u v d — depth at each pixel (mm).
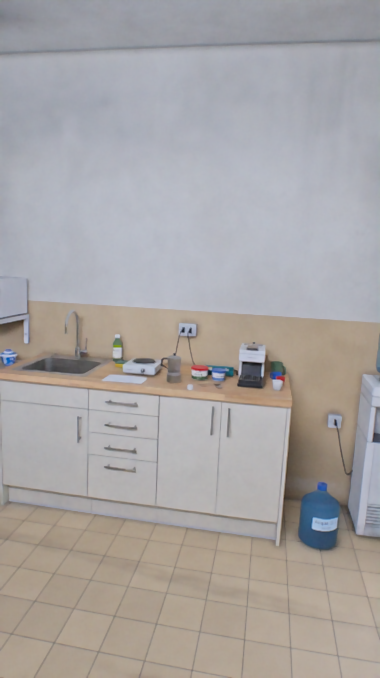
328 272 2916
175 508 2714
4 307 2979
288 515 2974
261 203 2925
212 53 2841
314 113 2790
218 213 2982
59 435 2778
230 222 2977
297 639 1975
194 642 1937
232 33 2668
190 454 2646
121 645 1903
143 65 2925
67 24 2643
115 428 2705
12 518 2793
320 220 2877
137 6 2423
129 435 2696
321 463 3110
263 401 2482
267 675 1791
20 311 3177
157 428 2658
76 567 2378
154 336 3184
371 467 2688
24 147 3146
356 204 2826
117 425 2656
